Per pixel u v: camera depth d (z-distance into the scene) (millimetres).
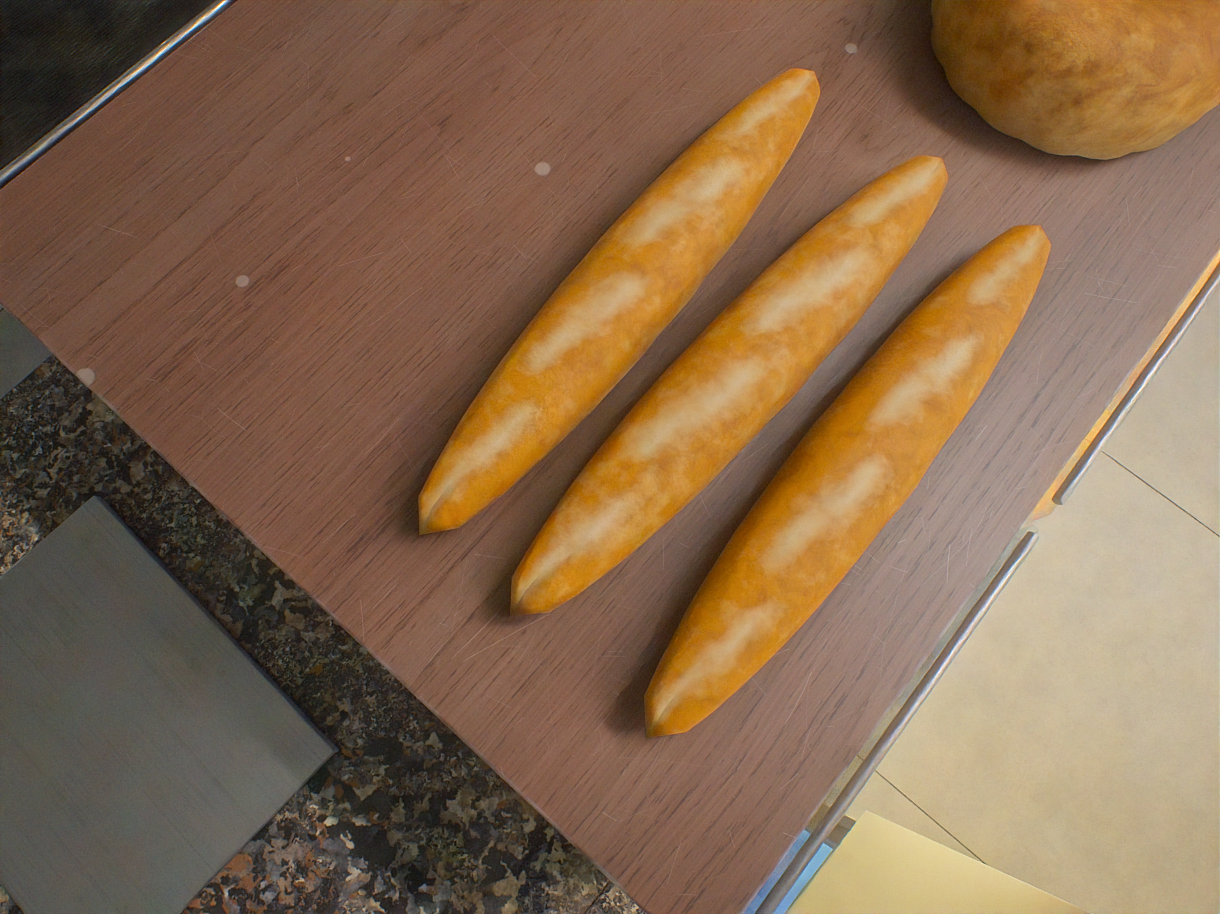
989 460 516
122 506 781
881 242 504
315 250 550
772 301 487
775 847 450
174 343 529
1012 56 535
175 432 512
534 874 697
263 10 606
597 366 480
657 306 491
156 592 744
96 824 689
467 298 542
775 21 611
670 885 444
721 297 545
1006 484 512
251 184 564
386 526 497
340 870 695
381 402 520
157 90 584
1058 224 566
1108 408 1789
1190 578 1685
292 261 547
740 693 473
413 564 491
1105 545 1702
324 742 711
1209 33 511
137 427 512
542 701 470
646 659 478
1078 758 1581
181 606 741
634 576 491
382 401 520
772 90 542
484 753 462
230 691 721
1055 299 549
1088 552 1697
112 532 759
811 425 521
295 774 703
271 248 550
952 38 572
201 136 574
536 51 599
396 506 501
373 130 578
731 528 501
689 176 508
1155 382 1808
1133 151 578
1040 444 520
